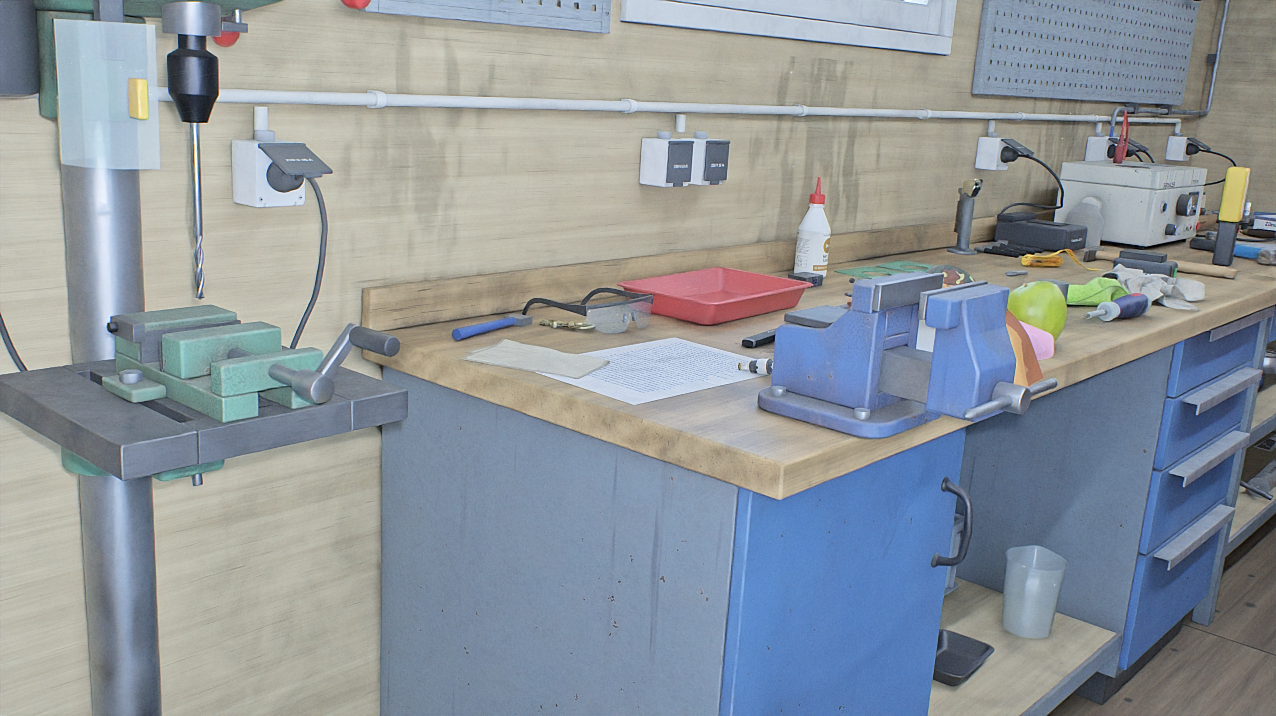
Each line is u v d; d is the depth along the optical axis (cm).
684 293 198.1
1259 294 241.2
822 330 131.3
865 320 127.4
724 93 211.0
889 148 257.9
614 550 136.9
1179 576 259.6
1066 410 243.5
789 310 193.2
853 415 128.0
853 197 251.0
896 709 161.1
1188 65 386.0
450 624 160.3
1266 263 283.7
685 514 128.7
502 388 143.0
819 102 234.0
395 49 157.0
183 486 146.9
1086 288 214.8
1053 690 218.0
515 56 172.8
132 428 96.3
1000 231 290.9
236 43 140.1
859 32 237.2
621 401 134.6
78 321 118.8
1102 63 332.2
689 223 211.2
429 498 159.4
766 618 130.0
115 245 117.3
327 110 151.2
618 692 139.9
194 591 151.2
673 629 132.4
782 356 135.4
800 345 133.5
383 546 168.3
